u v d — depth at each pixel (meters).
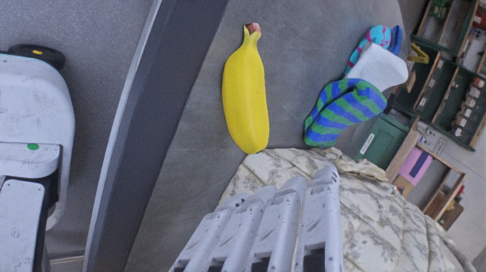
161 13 0.159
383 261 0.166
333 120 0.325
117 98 0.983
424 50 3.113
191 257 0.103
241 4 0.176
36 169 0.456
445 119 3.003
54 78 0.519
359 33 0.314
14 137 0.461
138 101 0.173
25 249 0.318
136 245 0.256
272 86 0.250
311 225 0.082
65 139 0.542
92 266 0.240
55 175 0.517
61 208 0.628
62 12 0.698
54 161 0.496
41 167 0.463
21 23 0.635
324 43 0.270
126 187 0.206
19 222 0.355
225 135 0.245
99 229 0.221
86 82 0.871
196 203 0.280
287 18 0.212
